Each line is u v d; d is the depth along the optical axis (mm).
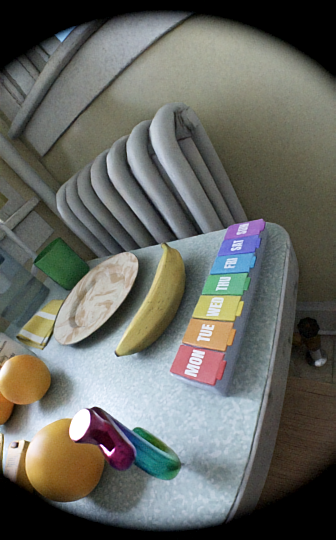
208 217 407
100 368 267
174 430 168
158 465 112
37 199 691
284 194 502
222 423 152
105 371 259
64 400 264
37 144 662
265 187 509
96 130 569
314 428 320
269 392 152
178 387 193
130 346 230
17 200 671
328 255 570
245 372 169
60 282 482
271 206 539
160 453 118
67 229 813
